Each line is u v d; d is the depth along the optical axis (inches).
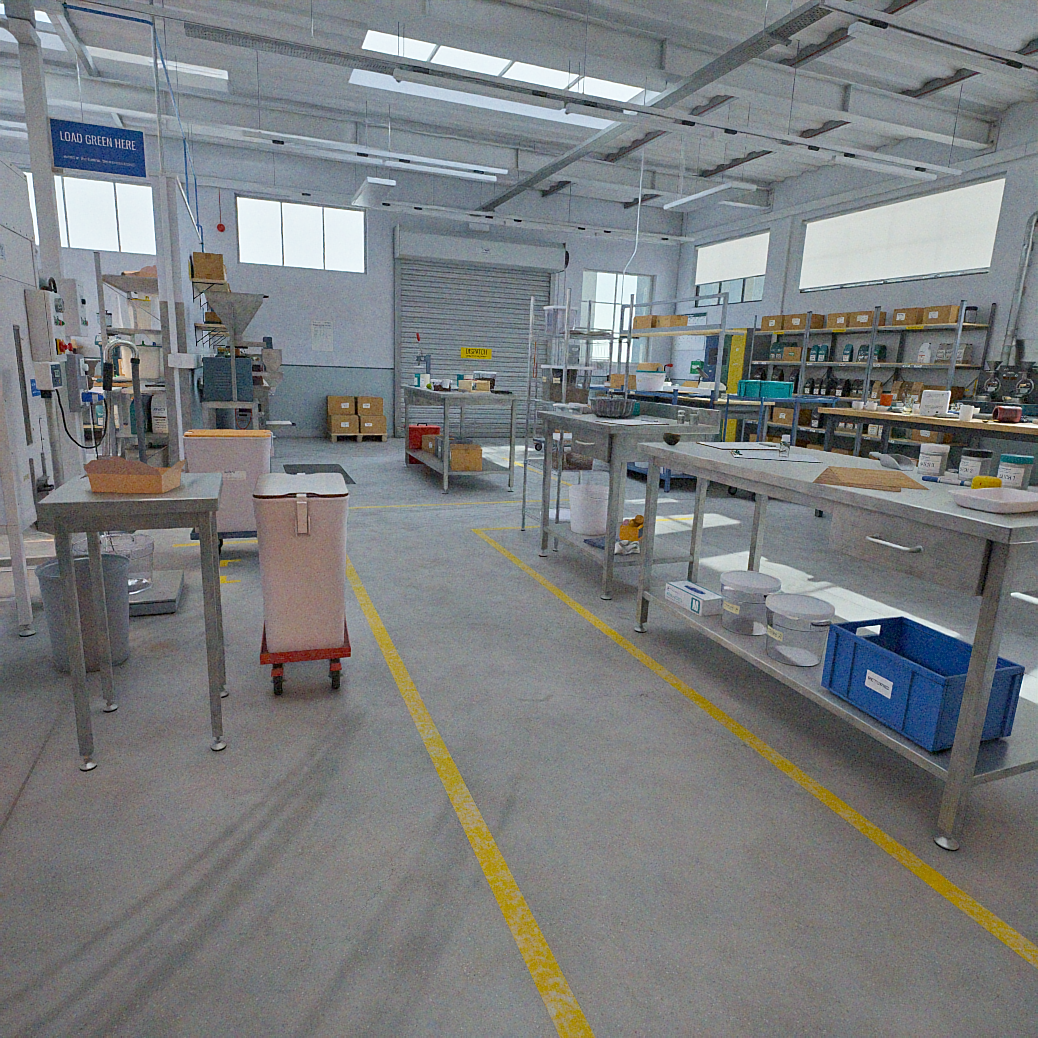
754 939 57.11
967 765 66.88
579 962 54.22
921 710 72.78
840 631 82.44
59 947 53.64
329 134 293.47
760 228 386.15
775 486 89.45
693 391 276.83
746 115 281.08
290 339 381.96
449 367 415.54
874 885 63.76
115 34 231.71
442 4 186.74
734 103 269.11
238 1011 49.03
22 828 66.66
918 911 60.85
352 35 225.44
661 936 57.03
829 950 56.32
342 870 62.91
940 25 201.14
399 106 283.09
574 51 199.72
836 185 335.98
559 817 71.54
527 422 187.94
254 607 127.24
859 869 65.76
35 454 117.38
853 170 326.35
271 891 60.11
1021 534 60.55
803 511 238.90
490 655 110.55
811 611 90.84
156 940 54.64
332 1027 48.14
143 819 68.64
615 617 129.71
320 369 391.18
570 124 299.91
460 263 401.03
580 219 427.86
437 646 113.19
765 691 101.92
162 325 187.75
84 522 70.95
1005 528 60.38
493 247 396.26
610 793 75.94
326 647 95.18
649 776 79.41
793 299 365.41
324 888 60.69
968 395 255.81
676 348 465.56
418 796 74.04
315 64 245.90
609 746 85.37
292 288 376.66
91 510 69.91
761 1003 51.33
